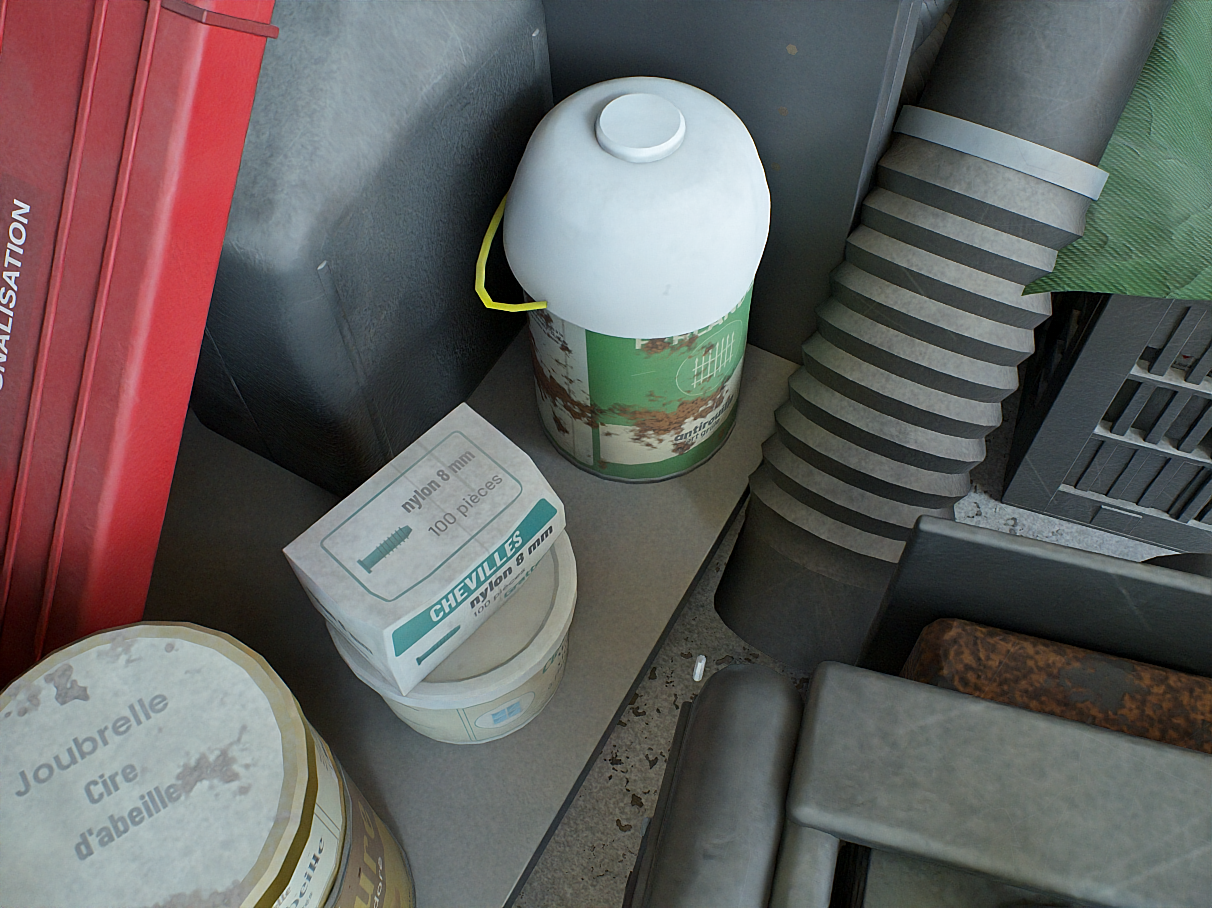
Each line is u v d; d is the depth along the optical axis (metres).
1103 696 0.284
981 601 0.302
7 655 0.416
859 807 0.233
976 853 0.228
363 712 0.519
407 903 0.458
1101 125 0.477
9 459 0.396
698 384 0.523
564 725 0.514
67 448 0.384
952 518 0.546
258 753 0.321
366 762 0.507
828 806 0.233
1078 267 0.484
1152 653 0.300
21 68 0.360
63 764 0.321
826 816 0.233
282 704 0.329
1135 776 0.235
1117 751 0.238
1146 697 0.283
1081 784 0.234
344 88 0.432
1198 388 0.534
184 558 0.565
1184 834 0.229
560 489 0.581
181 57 0.336
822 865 0.231
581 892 0.551
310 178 0.420
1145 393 0.552
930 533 0.281
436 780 0.502
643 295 0.452
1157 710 0.281
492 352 0.605
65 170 0.361
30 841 0.310
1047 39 0.461
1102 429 0.585
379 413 0.519
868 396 0.507
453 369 0.571
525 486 0.432
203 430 0.607
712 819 0.236
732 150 0.451
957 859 0.228
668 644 0.620
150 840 0.309
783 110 0.491
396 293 0.489
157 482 0.400
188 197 0.355
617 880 0.554
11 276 0.379
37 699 0.332
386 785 0.501
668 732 0.593
